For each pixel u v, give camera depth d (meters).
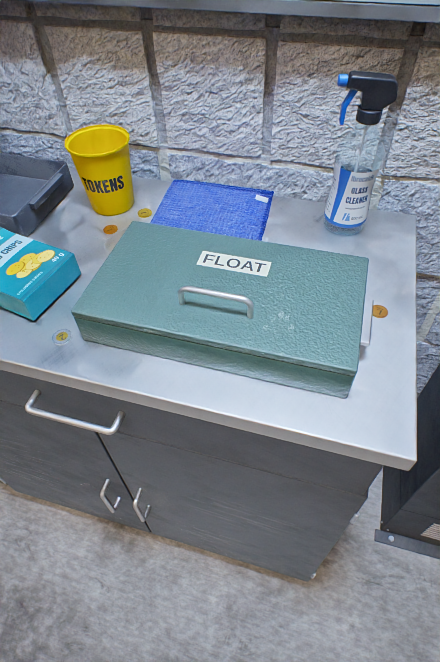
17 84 0.801
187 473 0.739
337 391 0.512
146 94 0.748
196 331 0.516
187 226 0.741
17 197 0.814
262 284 0.565
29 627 1.130
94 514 1.208
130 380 0.545
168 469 0.751
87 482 0.968
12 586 1.192
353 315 0.526
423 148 0.686
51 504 1.333
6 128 0.893
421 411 1.095
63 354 0.575
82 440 0.762
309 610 1.139
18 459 0.985
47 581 1.198
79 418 0.686
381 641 1.092
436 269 0.850
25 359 0.571
